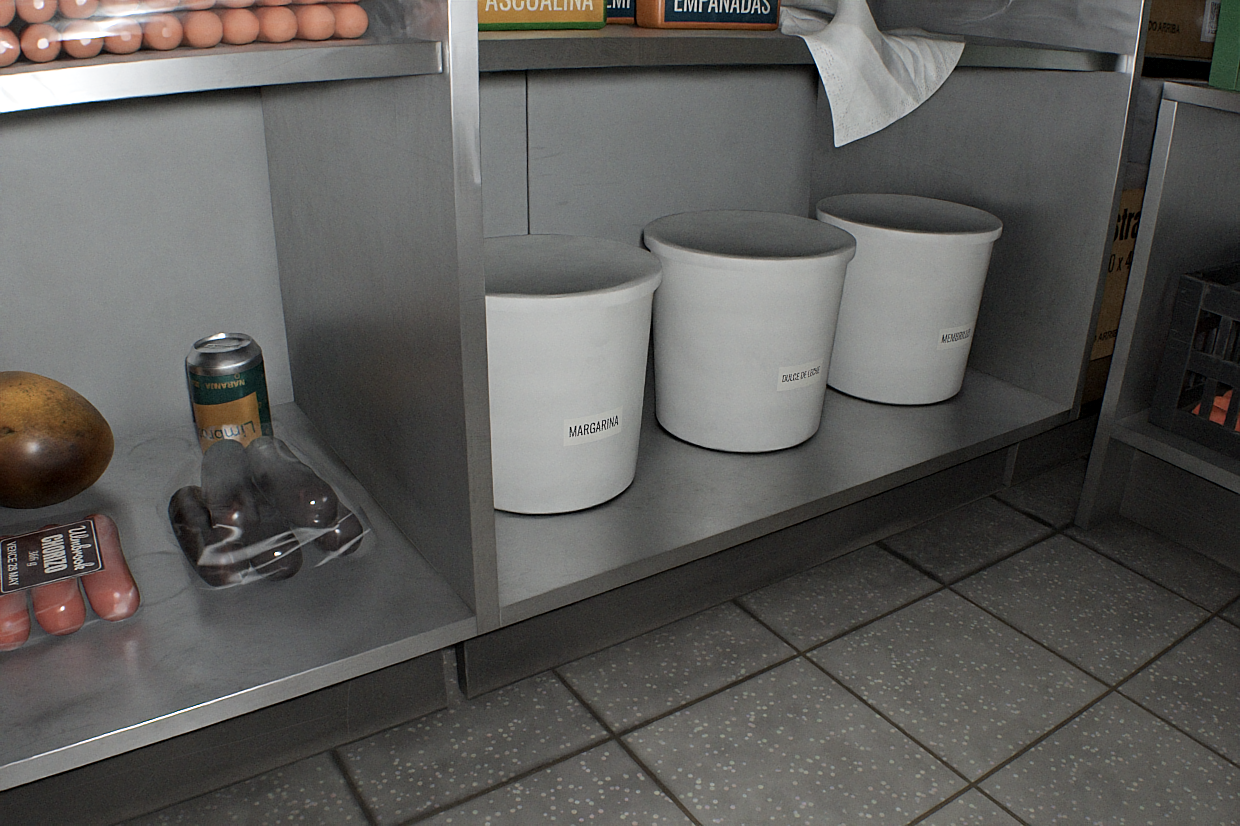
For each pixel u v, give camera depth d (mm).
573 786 724
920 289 980
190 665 625
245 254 959
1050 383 1071
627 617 878
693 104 1191
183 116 875
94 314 896
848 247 882
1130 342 984
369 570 737
